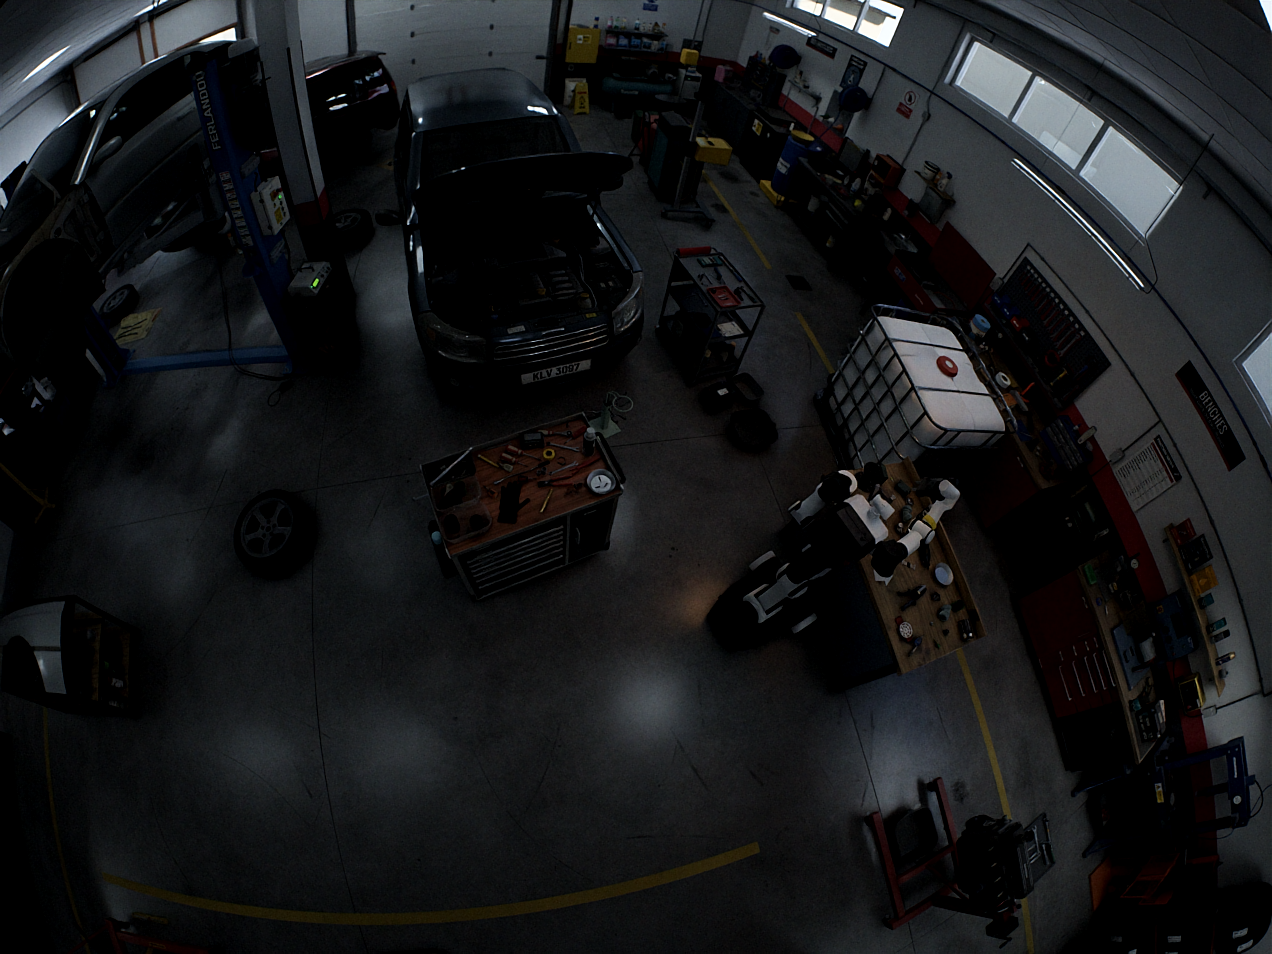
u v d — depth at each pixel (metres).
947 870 2.618
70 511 2.481
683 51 4.519
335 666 2.689
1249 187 1.081
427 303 3.043
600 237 3.703
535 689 2.905
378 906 2.018
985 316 4.261
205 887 1.655
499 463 2.554
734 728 2.993
